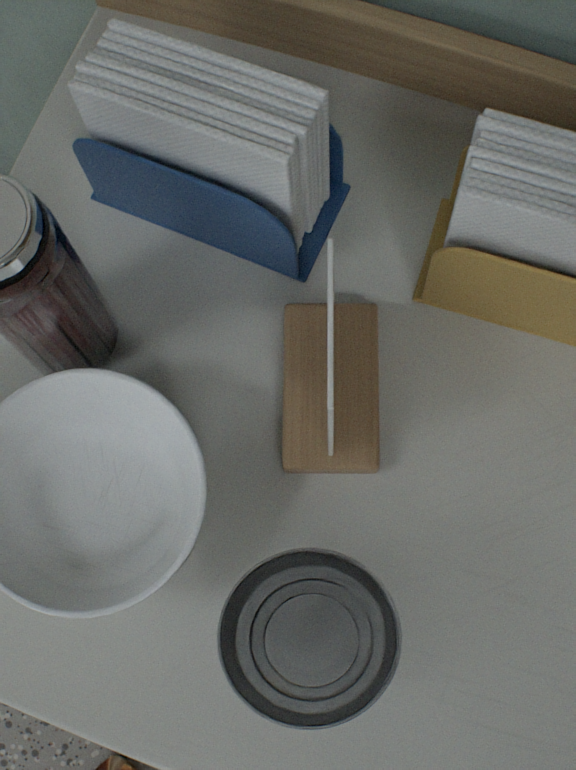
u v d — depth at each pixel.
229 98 0.490
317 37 0.606
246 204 0.521
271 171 0.496
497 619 0.539
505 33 0.594
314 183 0.551
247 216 0.536
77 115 0.636
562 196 0.469
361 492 0.561
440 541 0.552
